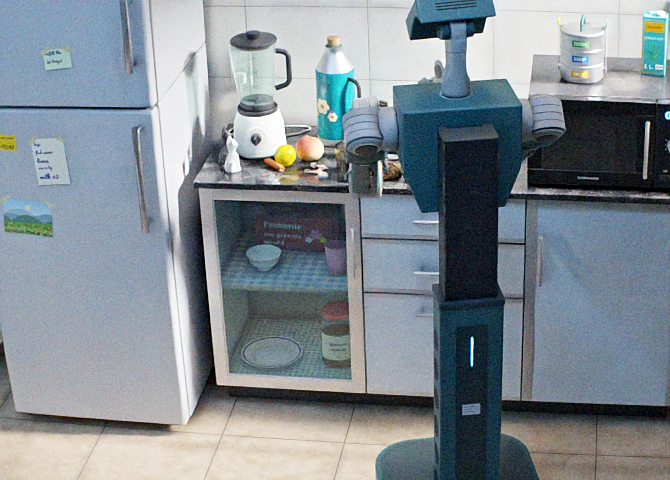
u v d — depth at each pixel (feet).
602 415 15.387
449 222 11.313
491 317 11.680
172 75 14.226
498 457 12.315
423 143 11.368
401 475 13.143
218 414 15.690
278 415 15.639
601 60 13.948
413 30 11.414
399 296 14.839
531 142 11.953
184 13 14.544
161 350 14.864
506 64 15.158
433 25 11.415
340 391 15.479
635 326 14.583
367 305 14.949
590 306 14.559
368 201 14.411
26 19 13.412
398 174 14.426
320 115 15.114
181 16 14.439
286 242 15.829
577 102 13.649
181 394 15.086
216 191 14.621
